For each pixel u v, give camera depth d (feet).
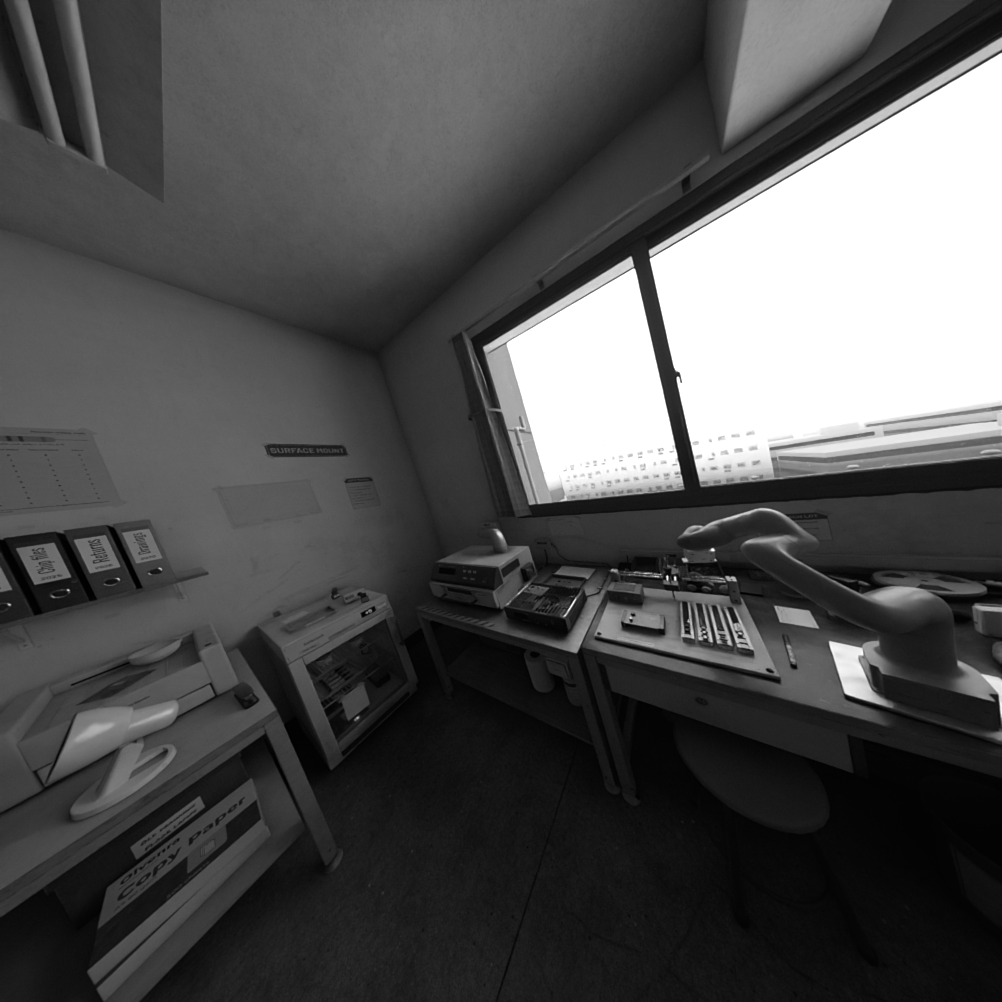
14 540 2.419
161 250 3.680
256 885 2.651
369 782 3.444
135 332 3.824
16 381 3.043
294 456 5.143
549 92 2.818
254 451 4.666
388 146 3.020
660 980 1.812
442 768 3.457
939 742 1.411
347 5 2.131
